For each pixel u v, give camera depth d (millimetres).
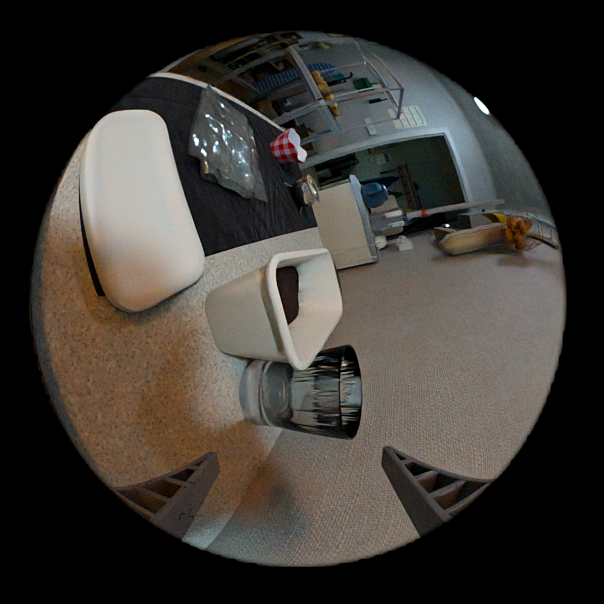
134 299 118
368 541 94
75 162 71
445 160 3040
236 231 251
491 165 1567
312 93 1173
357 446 213
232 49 1160
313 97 1185
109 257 103
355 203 969
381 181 3864
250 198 288
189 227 169
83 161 75
